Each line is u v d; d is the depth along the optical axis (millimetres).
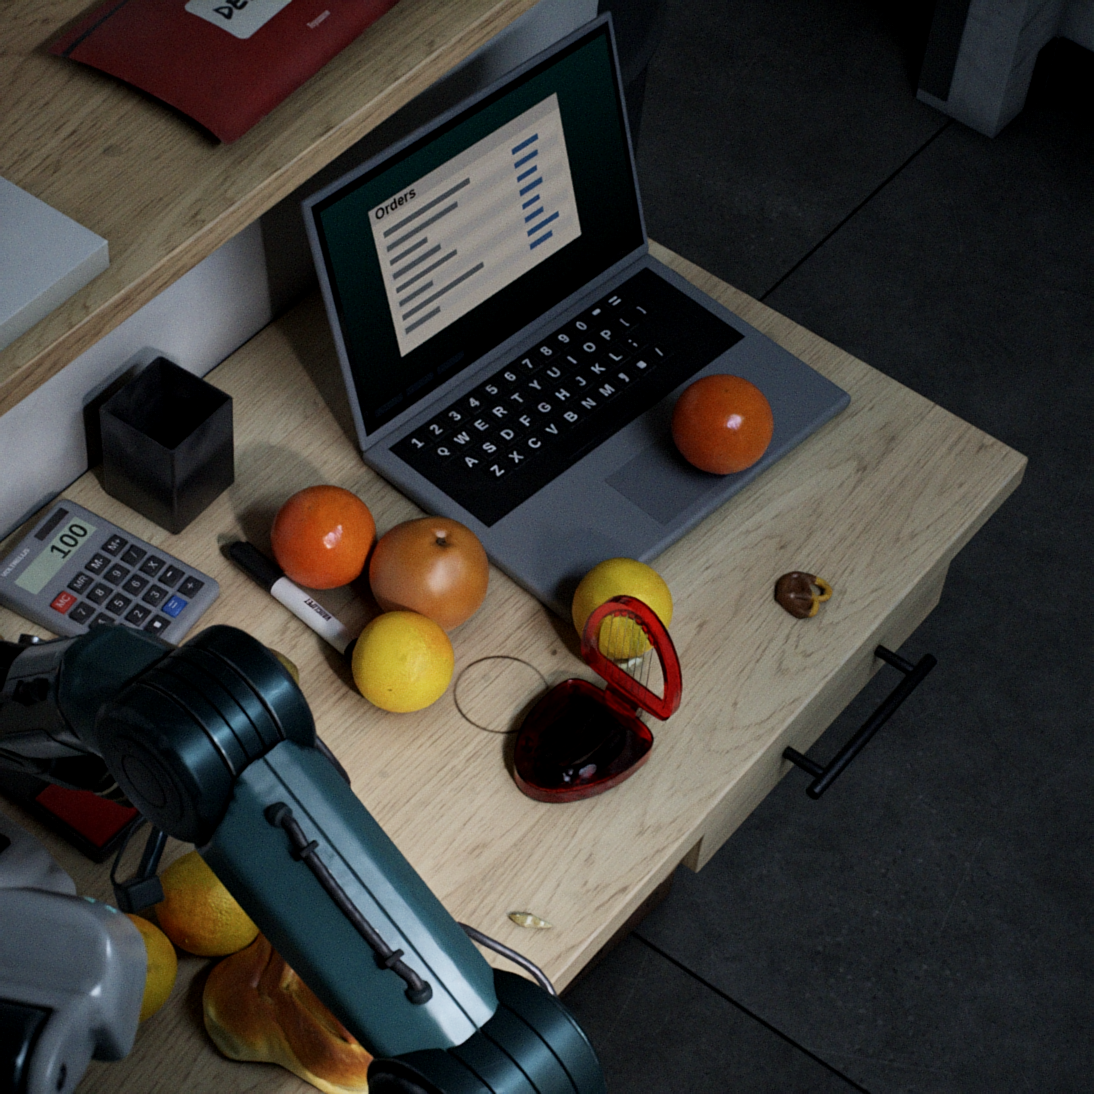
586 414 2115
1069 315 3307
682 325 2185
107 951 881
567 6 2320
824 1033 2636
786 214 3388
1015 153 3495
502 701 1950
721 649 1994
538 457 2082
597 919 1836
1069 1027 2658
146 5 1615
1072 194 3451
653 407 2125
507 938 1822
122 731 1374
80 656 1434
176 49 1589
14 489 1996
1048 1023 2659
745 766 1928
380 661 1887
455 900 1838
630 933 2699
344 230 1976
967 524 2091
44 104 1586
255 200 1556
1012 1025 2655
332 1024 1720
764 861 2761
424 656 1888
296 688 1392
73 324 1473
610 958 2674
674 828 1889
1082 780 2854
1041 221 3414
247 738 1373
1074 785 2849
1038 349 3265
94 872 1833
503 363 2144
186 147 1570
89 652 1434
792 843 2778
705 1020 2636
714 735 1943
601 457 2087
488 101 2038
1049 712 2910
